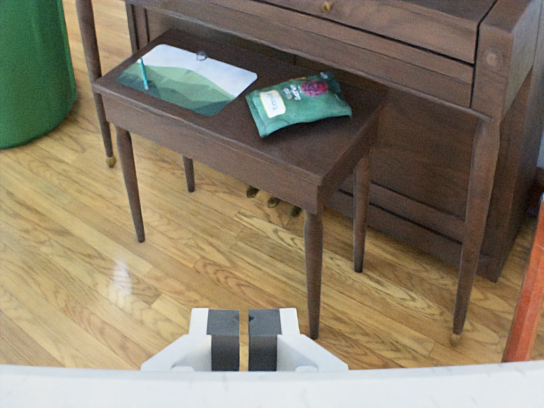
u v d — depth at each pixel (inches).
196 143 63.82
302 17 57.56
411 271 74.38
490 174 54.31
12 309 73.07
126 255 78.89
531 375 5.55
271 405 5.21
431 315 69.45
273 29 60.25
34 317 72.08
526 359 25.26
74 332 70.29
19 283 76.14
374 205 76.73
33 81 94.22
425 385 5.46
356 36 54.96
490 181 54.81
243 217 82.84
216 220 82.70
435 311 69.81
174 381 5.46
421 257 75.91
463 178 67.43
